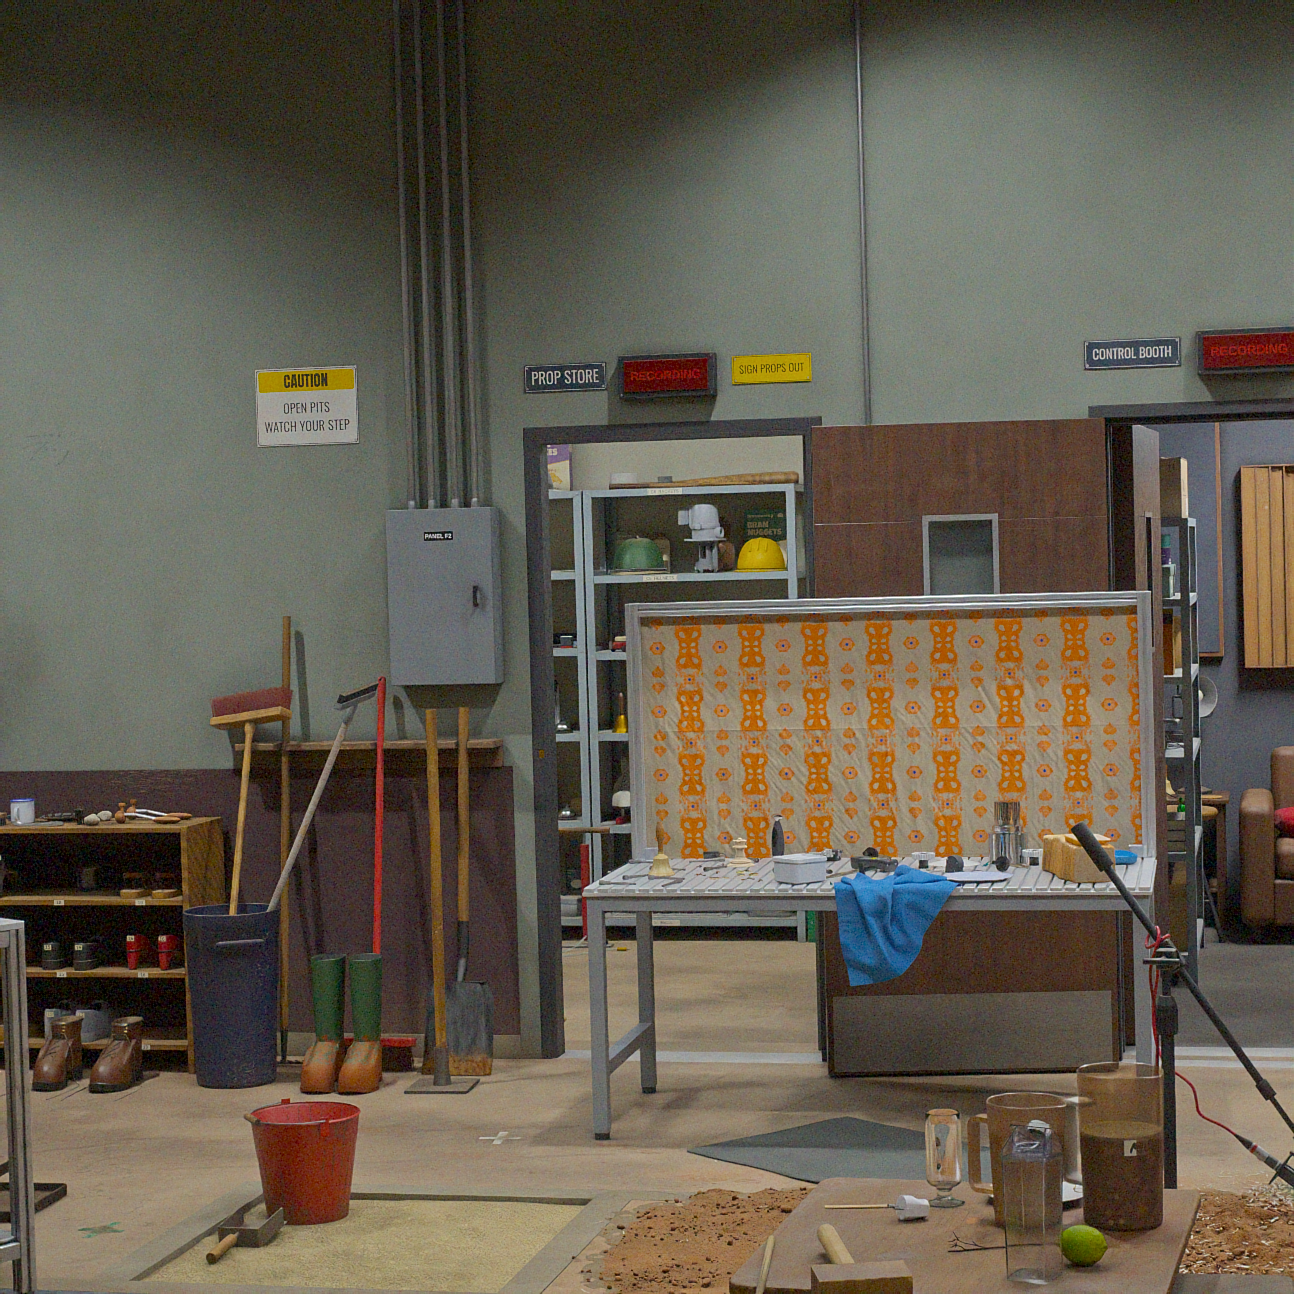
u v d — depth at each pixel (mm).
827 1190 4454
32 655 9449
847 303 8776
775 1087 8514
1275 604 11899
